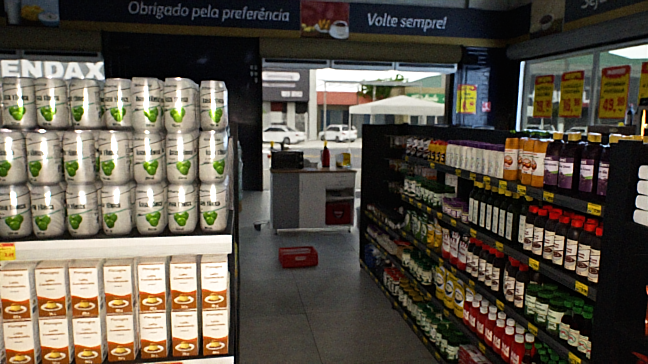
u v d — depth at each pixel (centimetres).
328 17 997.3
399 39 1031.4
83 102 110.3
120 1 924.5
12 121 108.8
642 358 155.2
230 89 988.9
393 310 407.2
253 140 1012.6
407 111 1519.2
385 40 1026.3
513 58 1016.2
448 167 301.0
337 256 560.8
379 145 501.0
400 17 1025.3
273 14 978.1
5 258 104.0
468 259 280.7
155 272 112.6
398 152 505.8
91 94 111.0
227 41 974.2
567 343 197.6
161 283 113.2
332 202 687.0
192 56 966.5
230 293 146.2
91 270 109.3
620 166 157.0
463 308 293.1
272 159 653.6
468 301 283.3
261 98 995.1
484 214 261.8
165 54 956.9
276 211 648.4
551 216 206.9
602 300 165.7
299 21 989.3
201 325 128.8
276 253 569.8
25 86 109.1
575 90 883.5
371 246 497.3
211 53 972.3
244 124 1004.2
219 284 115.1
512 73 1061.0
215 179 112.0
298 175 646.6
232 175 141.2
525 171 223.2
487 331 259.9
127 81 113.5
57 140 106.4
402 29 1029.8
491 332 256.9
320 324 378.2
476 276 273.1
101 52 930.2
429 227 339.6
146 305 113.3
